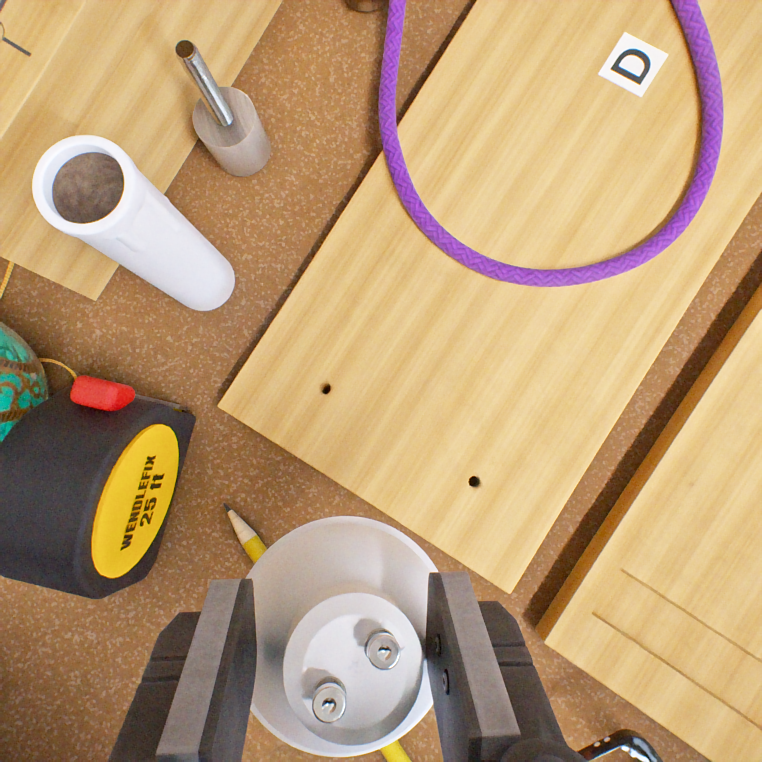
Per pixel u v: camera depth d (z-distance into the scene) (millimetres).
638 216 255
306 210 283
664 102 259
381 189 262
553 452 247
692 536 241
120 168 198
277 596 122
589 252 254
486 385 251
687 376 266
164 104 256
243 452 273
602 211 256
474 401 251
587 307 252
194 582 269
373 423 252
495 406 250
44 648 270
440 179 261
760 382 245
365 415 253
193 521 272
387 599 104
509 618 107
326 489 270
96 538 208
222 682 88
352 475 251
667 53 260
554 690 256
